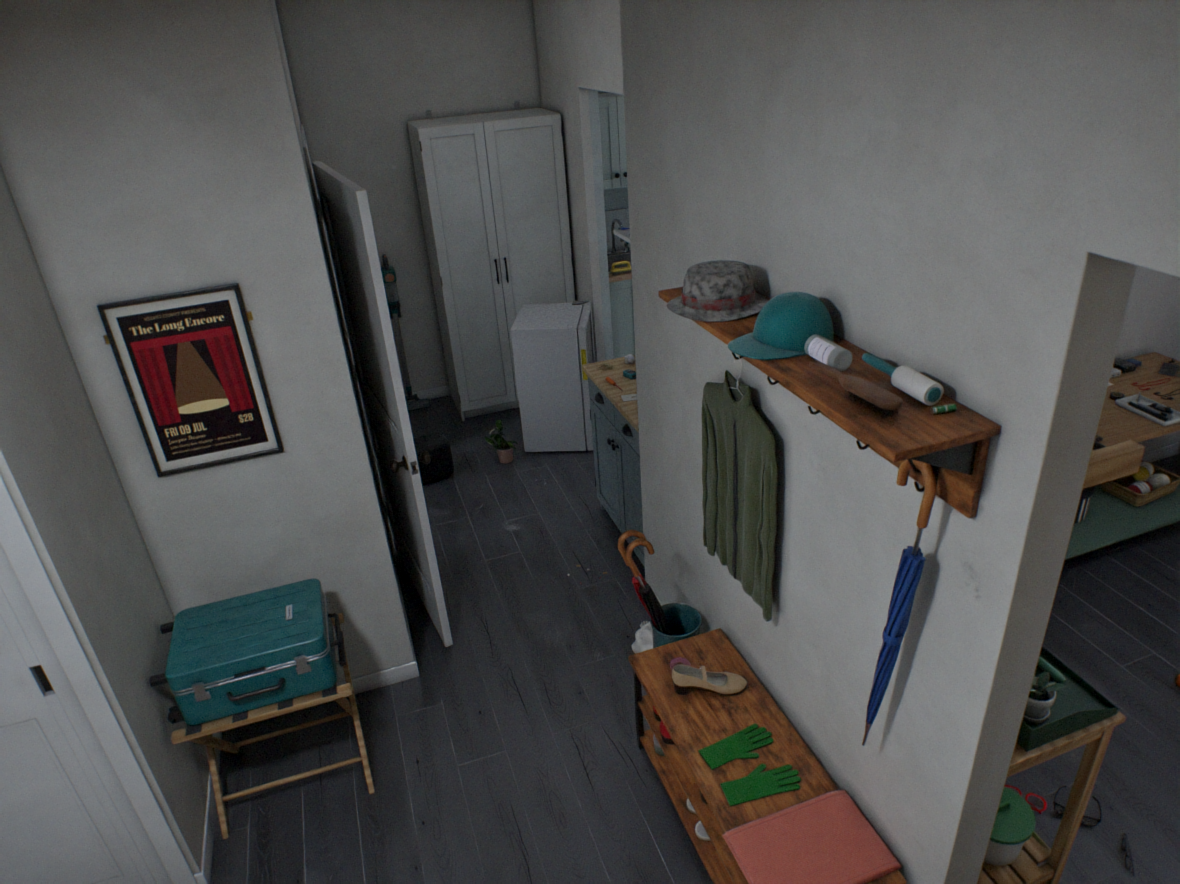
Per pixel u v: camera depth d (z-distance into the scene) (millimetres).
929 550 1753
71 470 2294
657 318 3010
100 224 2380
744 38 2030
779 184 2021
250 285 2599
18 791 2277
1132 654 3336
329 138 5103
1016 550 1503
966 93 1387
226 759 3140
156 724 2533
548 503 4676
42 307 2333
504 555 4248
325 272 2662
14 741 2208
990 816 1891
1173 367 4020
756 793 2335
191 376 2647
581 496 4722
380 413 3513
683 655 2869
